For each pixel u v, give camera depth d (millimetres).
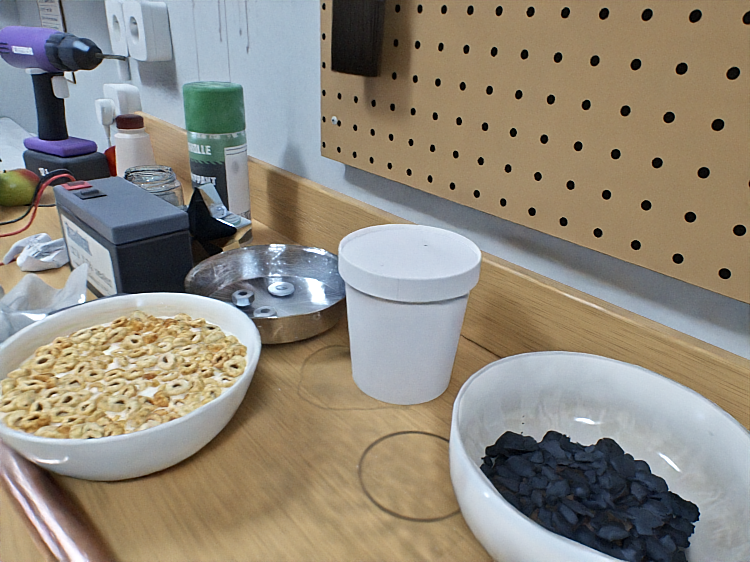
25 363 340
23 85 1688
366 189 564
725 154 288
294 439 362
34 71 762
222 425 324
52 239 652
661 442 340
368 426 376
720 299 329
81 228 497
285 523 302
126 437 271
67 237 538
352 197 581
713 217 300
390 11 445
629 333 363
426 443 363
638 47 308
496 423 354
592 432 359
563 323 401
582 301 385
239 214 636
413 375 384
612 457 329
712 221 301
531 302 418
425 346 373
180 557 281
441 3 404
